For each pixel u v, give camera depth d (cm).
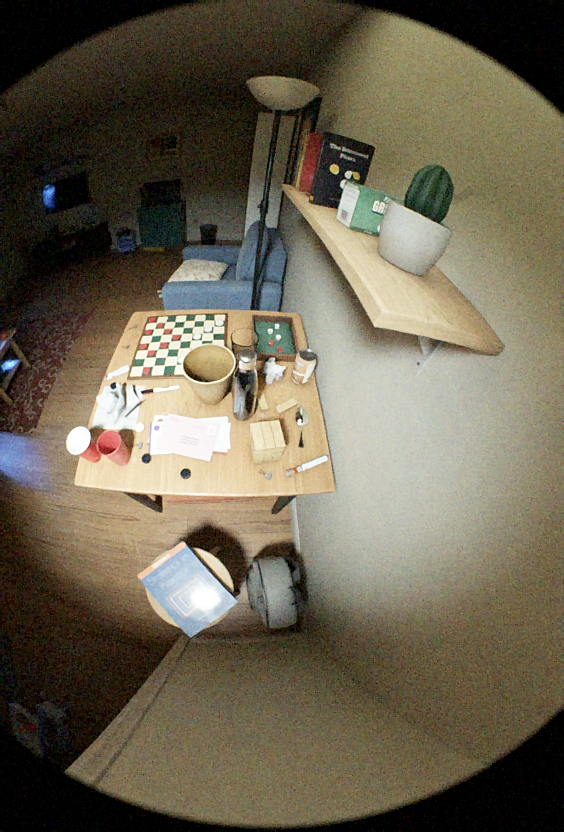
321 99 53.5
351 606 54.7
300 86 32.8
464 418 28.5
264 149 120.8
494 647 12.7
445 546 28.8
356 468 62.7
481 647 14.6
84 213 229.9
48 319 194.6
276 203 164.4
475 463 25.9
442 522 30.6
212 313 101.3
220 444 70.7
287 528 127.5
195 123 159.2
